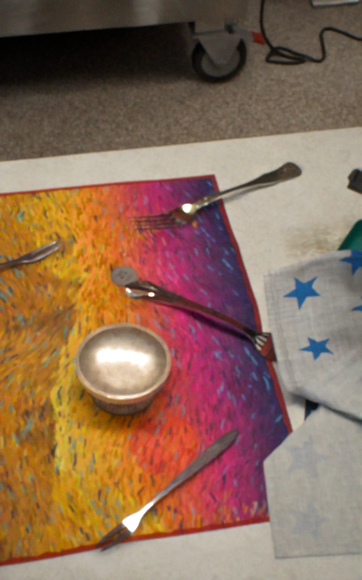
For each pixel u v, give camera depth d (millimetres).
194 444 873
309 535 825
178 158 1091
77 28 2322
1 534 816
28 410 888
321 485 853
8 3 2246
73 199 1047
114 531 816
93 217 1032
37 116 2449
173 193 1057
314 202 1058
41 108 2468
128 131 2429
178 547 816
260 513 836
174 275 989
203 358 930
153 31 2668
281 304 968
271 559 812
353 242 1020
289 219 1042
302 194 1065
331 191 1069
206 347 937
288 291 974
